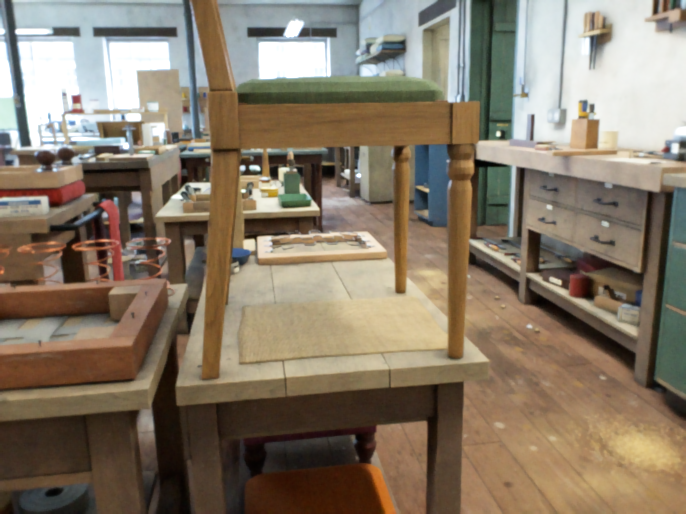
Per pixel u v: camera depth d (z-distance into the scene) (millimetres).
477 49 5554
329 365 1038
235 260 1697
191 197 3279
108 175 2982
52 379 965
